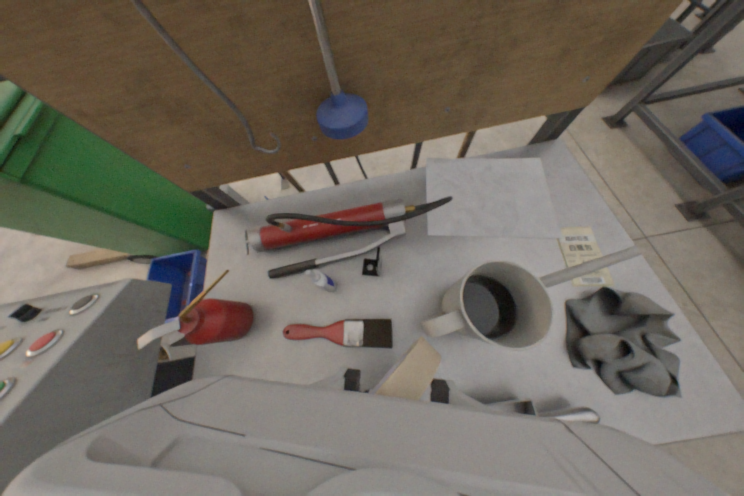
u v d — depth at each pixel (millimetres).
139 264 1517
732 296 1069
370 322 407
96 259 1488
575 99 401
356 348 407
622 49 329
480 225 471
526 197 483
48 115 790
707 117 1197
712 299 1073
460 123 407
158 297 462
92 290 413
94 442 56
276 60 267
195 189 448
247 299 466
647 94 1316
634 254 267
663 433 320
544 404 347
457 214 486
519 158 523
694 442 896
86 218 940
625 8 279
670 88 1581
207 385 97
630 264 410
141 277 1476
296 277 473
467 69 317
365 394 100
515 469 64
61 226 961
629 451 74
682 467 68
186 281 1422
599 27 295
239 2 217
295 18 235
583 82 370
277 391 96
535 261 431
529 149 530
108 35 223
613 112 1557
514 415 90
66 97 265
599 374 353
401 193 523
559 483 60
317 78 294
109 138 321
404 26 258
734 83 1361
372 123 374
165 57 246
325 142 394
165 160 372
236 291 476
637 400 337
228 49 249
